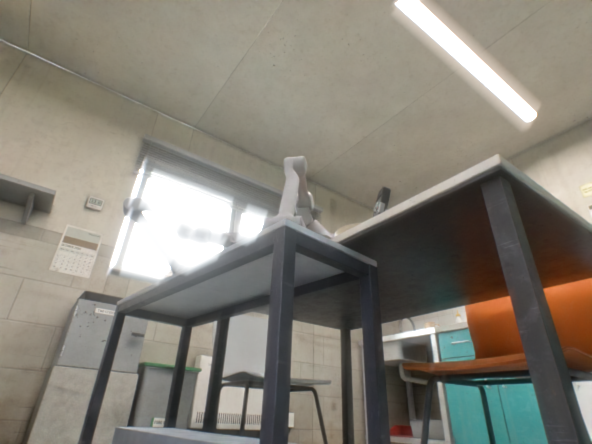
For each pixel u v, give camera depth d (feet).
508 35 7.138
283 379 1.958
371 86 8.383
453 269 3.459
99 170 7.868
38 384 5.868
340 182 11.827
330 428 8.699
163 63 8.068
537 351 1.677
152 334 7.194
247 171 10.393
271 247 2.478
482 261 3.264
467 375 3.268
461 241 2.923
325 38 7.373
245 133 9.968
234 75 8.278
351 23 7.068
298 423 8.267
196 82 8.497
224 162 10.024
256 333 6.518
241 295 3.861
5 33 7.573
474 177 2.205
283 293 2.178
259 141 10.234
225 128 9.827
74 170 7.554
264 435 1.836
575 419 1.508
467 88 8.308
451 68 7.860
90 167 7.778
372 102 8.804
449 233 2.809
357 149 10.355
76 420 5.168
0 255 6.247
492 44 7.322
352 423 5.232
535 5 6.607
